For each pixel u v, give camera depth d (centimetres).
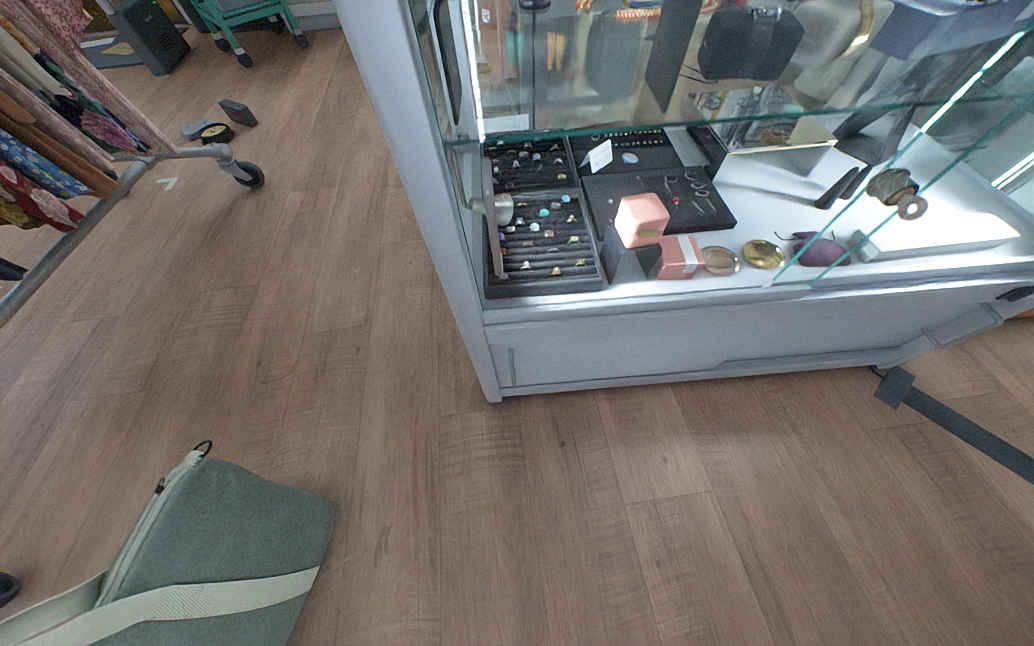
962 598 58.1
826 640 56.0
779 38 28.9
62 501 72.4
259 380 85.7
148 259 110.8
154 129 98.4
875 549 62.2
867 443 71.9
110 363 90.2
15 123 73.2
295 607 58.5
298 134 148.8
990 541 62.1
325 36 209.7
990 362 80.3
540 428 76.4
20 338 95.9
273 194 126.6
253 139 148.1
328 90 170.3
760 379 80.4
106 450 77.8
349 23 18.6
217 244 113.2
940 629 56.2
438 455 74.2
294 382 85.0
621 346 59.5
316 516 62.5
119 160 116.3
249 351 90.4
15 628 34.7
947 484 67.2
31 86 76.3
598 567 62.5
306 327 93.8
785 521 65.1
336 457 74.9
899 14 32.6
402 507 69.1
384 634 58.7
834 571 60.7
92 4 218.2
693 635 57.0
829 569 60.9
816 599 58.8
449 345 88.9
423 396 81.6
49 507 71.9
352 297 98.8
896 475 68.5
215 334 93.8
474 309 44.0
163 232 117.6
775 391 78.7
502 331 50.2
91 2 217.4
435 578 62.6
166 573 42.2
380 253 107.9
